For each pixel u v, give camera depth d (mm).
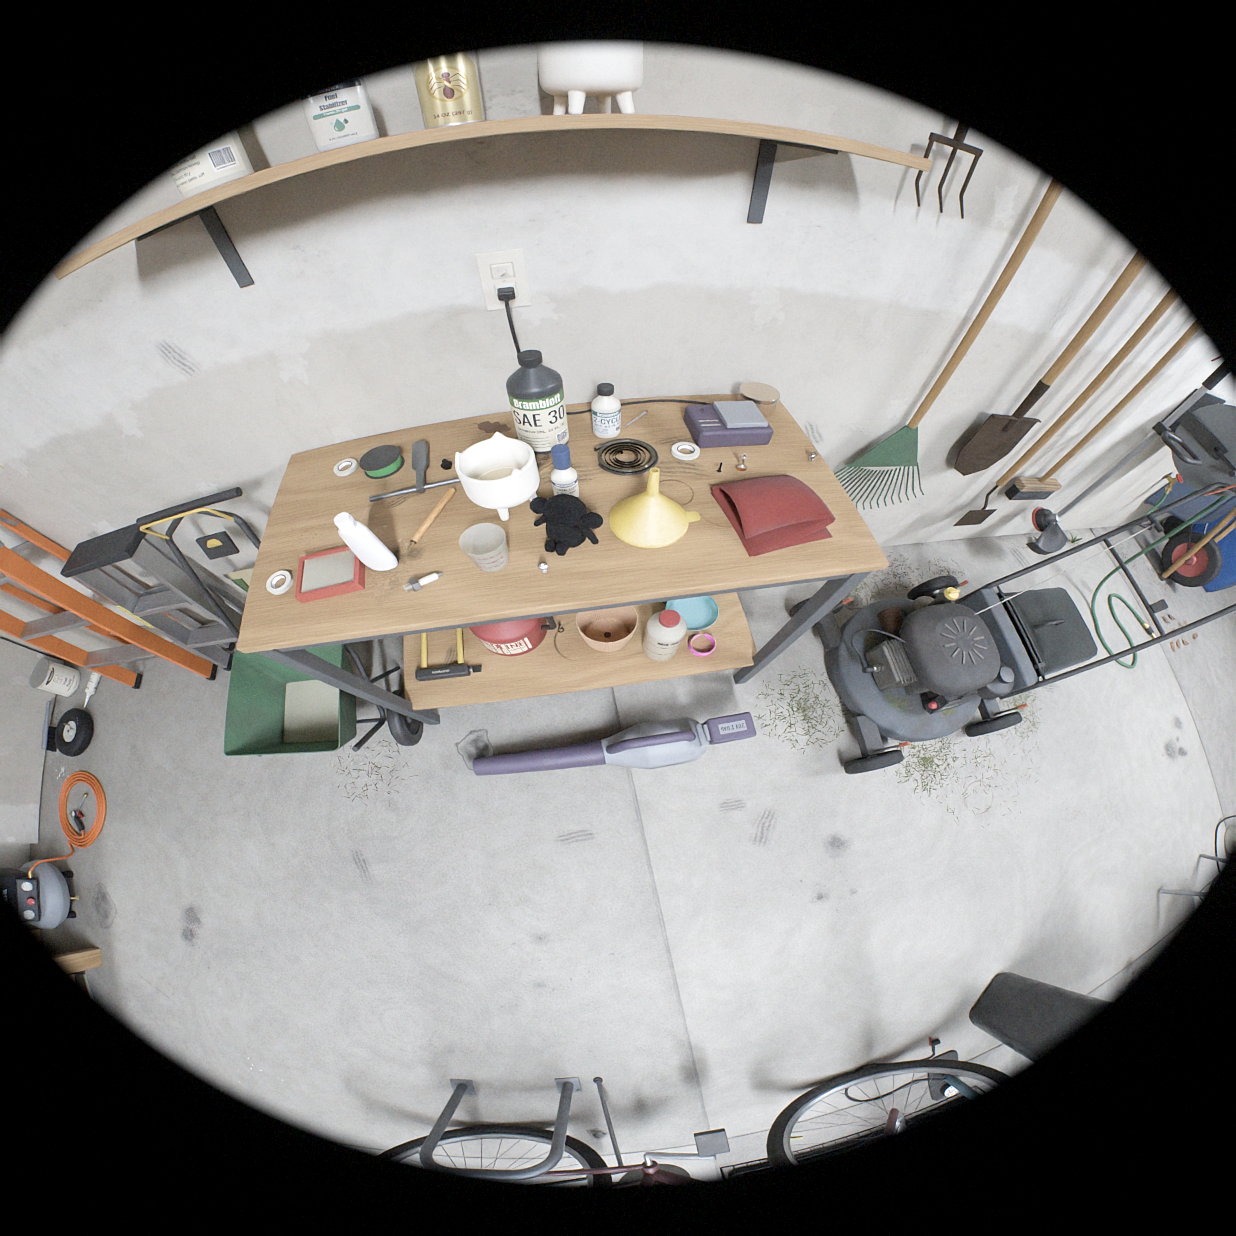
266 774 1262
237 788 1232
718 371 792
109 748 1265
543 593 618
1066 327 616
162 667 1447
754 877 1120
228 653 1436
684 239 511
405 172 348
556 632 1270
